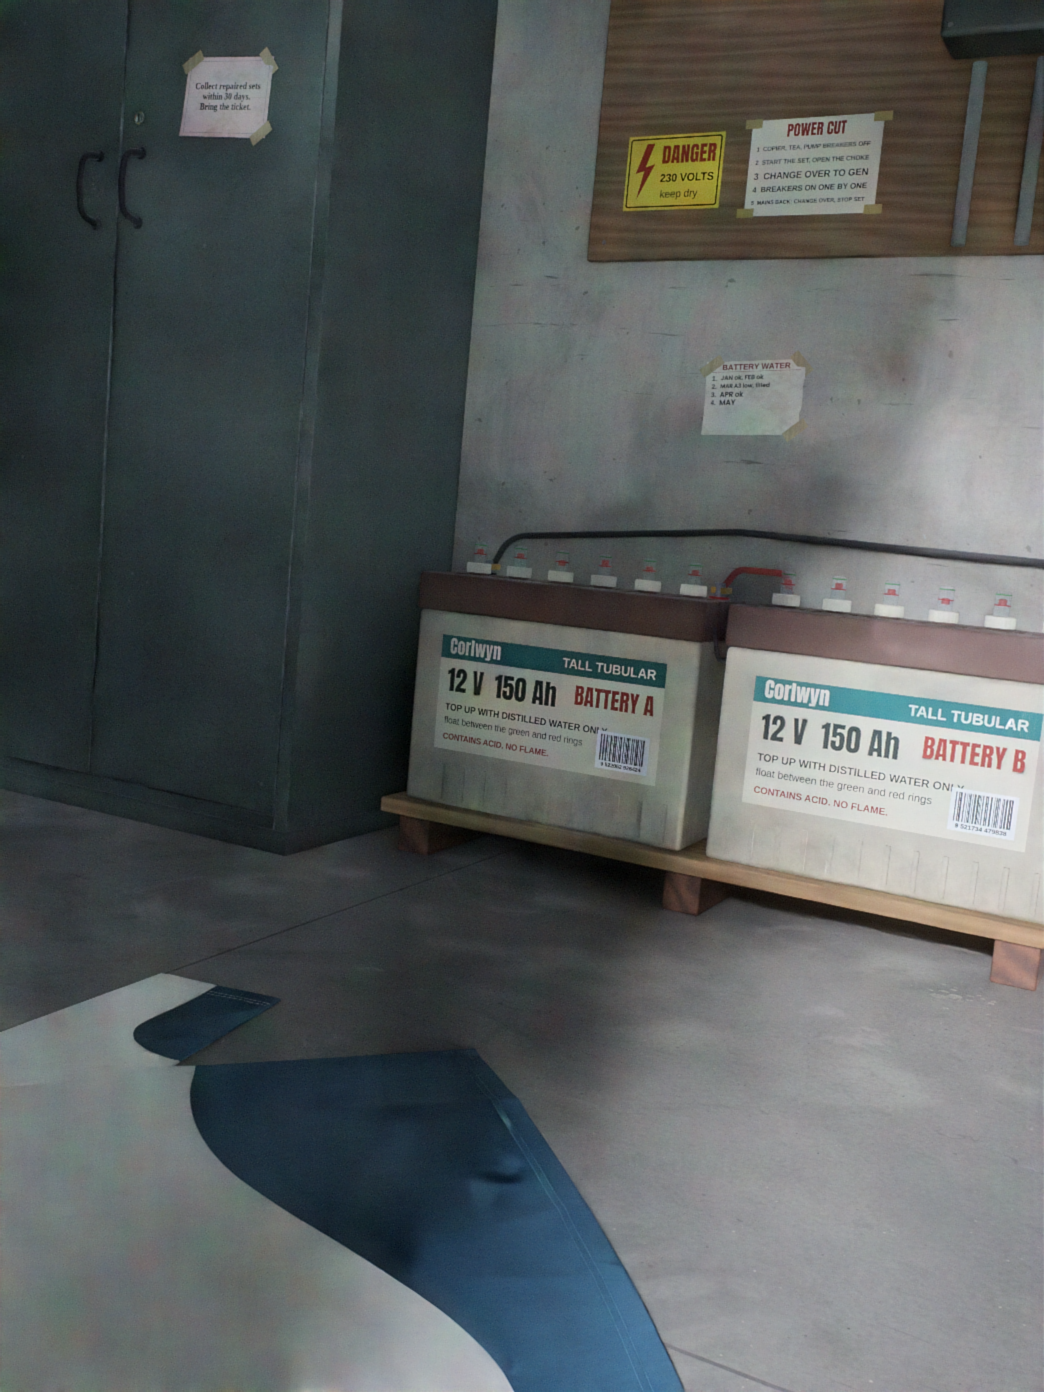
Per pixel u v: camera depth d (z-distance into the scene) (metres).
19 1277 0.924
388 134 2.110
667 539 2.265
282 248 2.047
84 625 2.295
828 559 2.138
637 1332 0.923
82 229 2.237
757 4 2.115
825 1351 0.927
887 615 1.932
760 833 1.969
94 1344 0.858
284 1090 1.260
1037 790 1.783
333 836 2.246
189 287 2.137
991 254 1.982
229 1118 1.192
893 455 2.080
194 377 2.145
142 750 2.251
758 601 2.197
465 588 2.174
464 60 2.272
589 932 1.867
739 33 2.132
